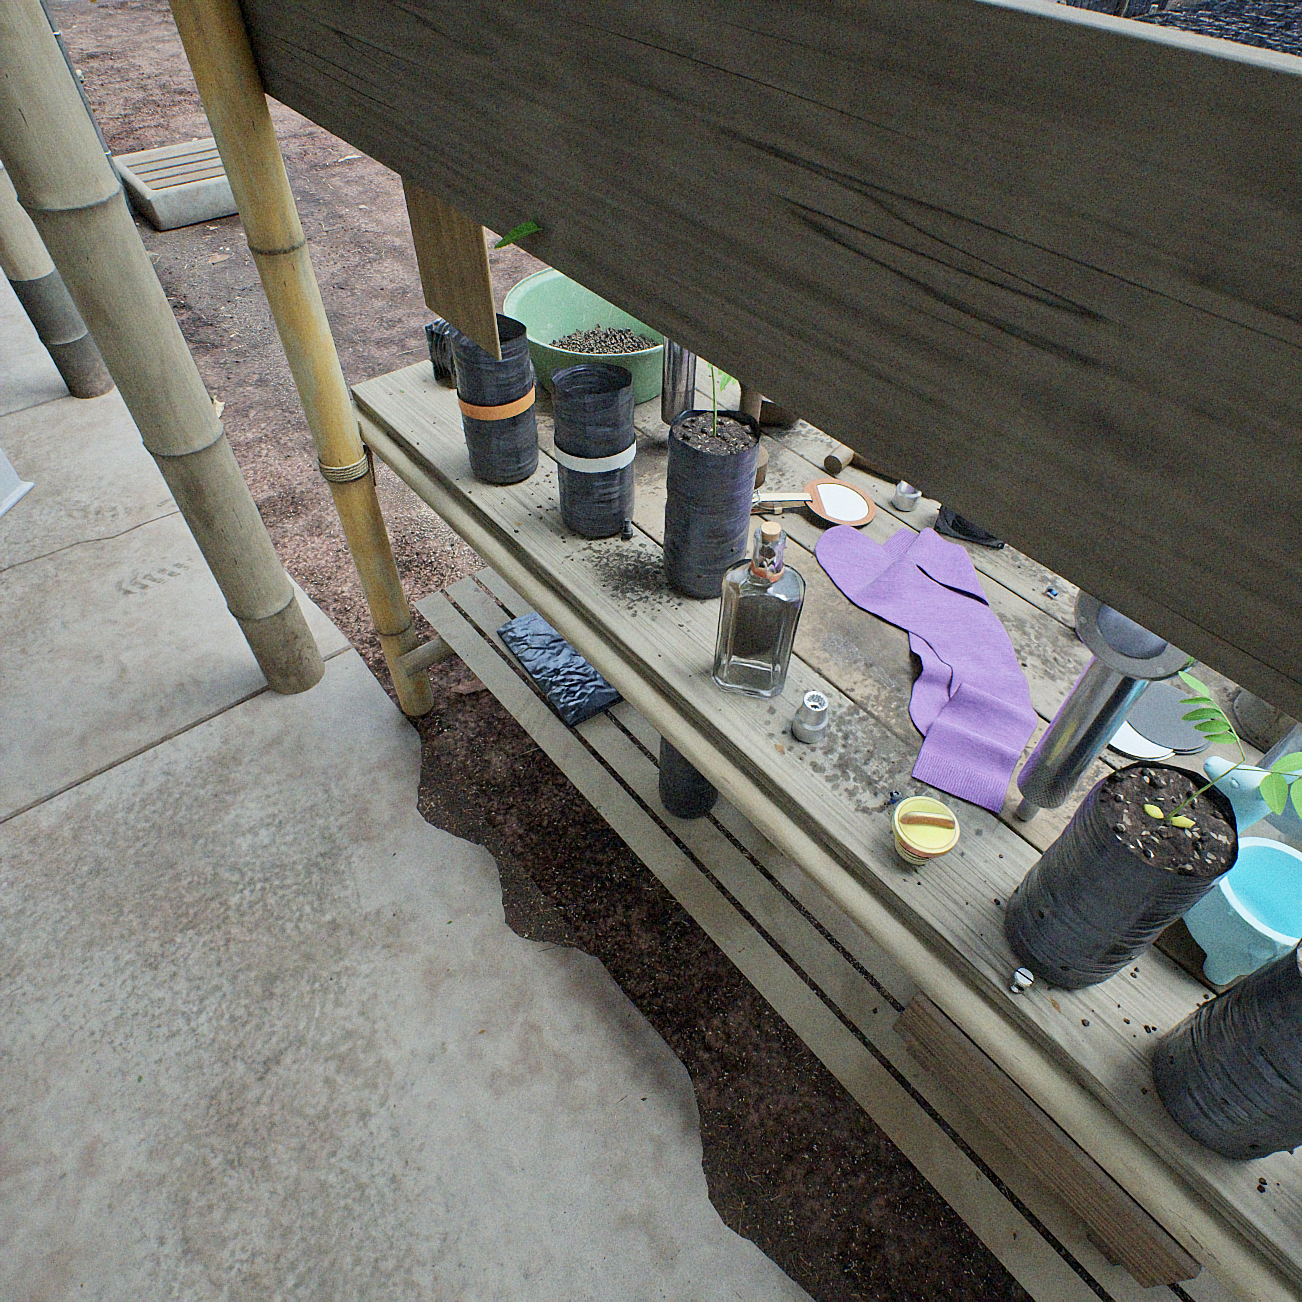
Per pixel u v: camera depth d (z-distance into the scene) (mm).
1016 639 861
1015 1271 849
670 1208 1045
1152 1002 618
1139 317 312
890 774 746
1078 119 297
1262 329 284
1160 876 491
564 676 1340
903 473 435
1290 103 251
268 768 1465
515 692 1337
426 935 1271
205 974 1225
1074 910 560
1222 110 264
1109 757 765
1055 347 342
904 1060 981
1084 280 321
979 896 671
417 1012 1196
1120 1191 796
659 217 487
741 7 380
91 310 1026
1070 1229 874
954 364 382
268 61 808
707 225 461
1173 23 4642
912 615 872
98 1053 1150
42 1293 976
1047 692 815
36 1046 1154
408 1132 1095
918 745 768
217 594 1748
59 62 882
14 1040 1159
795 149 394
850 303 411
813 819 719
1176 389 314
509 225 615
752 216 433
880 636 859
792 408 476
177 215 2939
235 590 1376
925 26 322
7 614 1696
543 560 926
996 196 332
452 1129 1098
